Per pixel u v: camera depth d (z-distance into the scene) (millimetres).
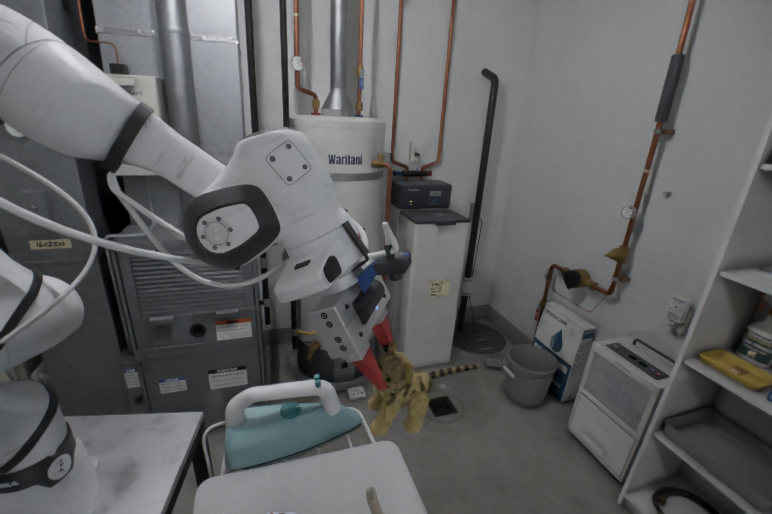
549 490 1625
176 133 487
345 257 424
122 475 670
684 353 1284
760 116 1294
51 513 555
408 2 2067
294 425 724
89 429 760
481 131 2486
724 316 1282
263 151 393
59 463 555
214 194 401
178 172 498
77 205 542
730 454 1320
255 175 400
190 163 496
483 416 2030
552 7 2180
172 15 1297
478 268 2890
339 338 423
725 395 1454
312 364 2171
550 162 2296
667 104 1527
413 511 623
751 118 1320
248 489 644
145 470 683
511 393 2140
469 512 1517
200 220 398
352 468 696
